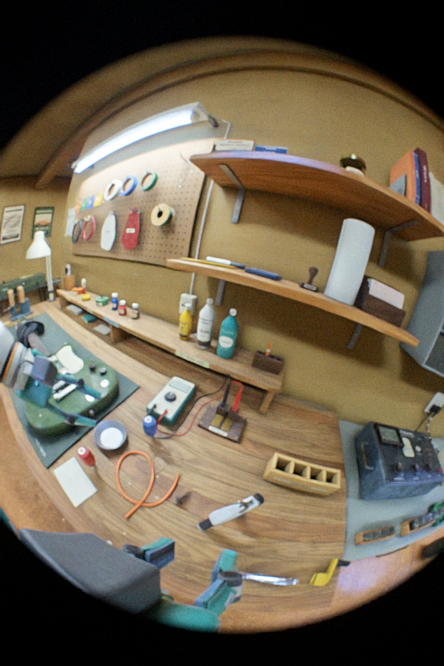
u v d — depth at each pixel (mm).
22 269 1303
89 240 686
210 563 134
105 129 401
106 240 607
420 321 348
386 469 279
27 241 1202
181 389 515
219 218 501
